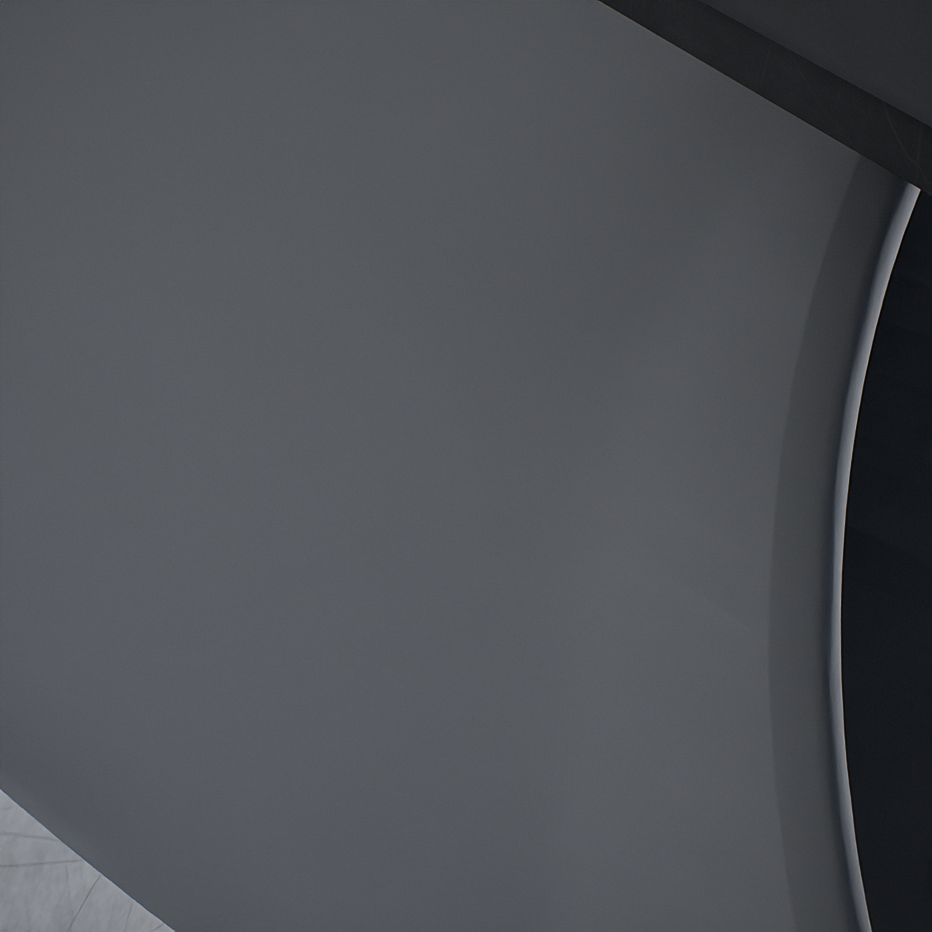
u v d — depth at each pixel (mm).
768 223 86
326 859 102
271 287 100
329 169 100
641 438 87
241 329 101
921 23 62
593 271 90
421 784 95
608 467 88
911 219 165
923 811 151
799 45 67
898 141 63
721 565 82
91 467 109
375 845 99
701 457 84
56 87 115
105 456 108
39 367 112
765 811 80
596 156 92
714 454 84
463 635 92
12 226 115
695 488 84
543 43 96
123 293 107
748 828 81
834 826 79
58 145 113
